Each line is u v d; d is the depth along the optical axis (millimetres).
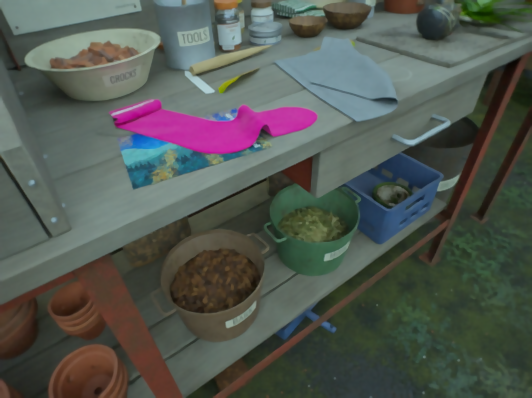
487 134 956
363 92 544
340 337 1116
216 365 803
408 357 1057
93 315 808
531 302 1184
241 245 914
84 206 365
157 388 594
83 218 351
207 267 870
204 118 506
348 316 1172
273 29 739
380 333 1121
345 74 600
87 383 717
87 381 719
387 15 930
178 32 619
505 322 1132
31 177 290
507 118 2170
